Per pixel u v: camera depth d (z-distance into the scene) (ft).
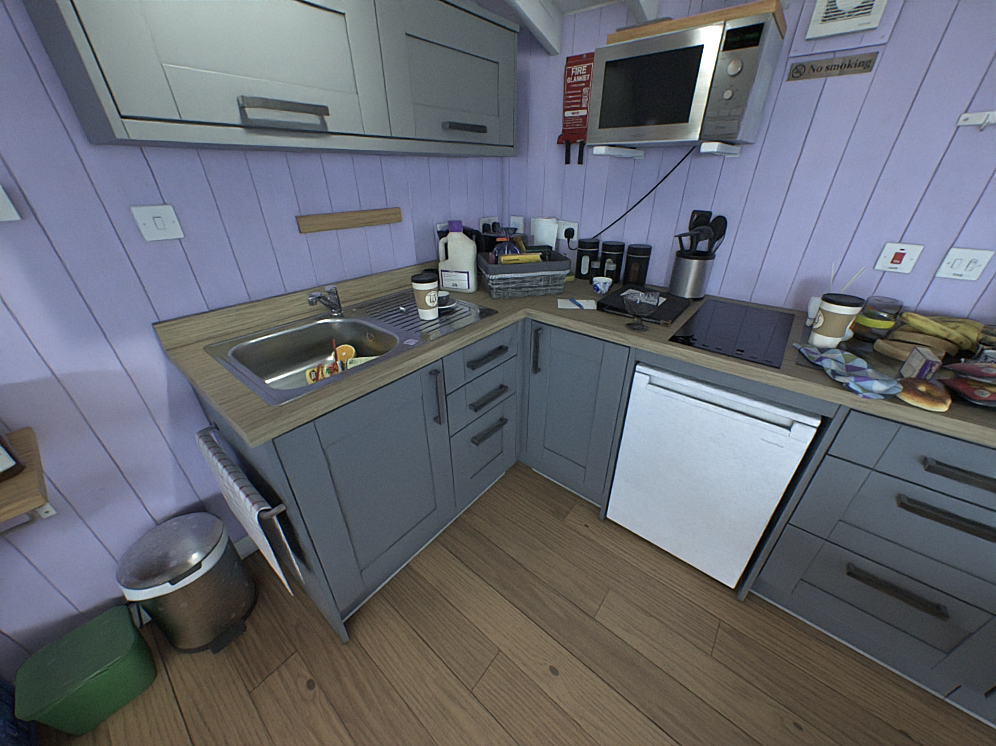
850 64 3.528
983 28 3.037
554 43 4.936
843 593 3.550
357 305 4.635
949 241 3.556
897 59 3.355
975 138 3.253
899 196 3.647
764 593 4.295
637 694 3.535
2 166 2.545
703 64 3.360
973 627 2.990
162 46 2.285
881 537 3.165
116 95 2.188
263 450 2.651
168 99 2.354
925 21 3.193
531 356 4.920
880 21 3.298
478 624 4.070
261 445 2.627
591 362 4.376
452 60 3.860
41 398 3.000
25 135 2.578
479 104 4.304
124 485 3.587
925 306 3.816
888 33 3.295
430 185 5.296
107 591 3.743
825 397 2.967
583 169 5.473
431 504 4.409
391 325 4.096
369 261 4.897
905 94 3.398
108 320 3.161
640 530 4.861
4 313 2.733
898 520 3.052
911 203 3.615
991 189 3.300
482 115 4.358
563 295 5.025
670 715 3.402
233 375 3.067
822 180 3.941
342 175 4.301
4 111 2.489
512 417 5.285
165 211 3.211
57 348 2.987
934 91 3.294
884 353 3.388
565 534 5.071
